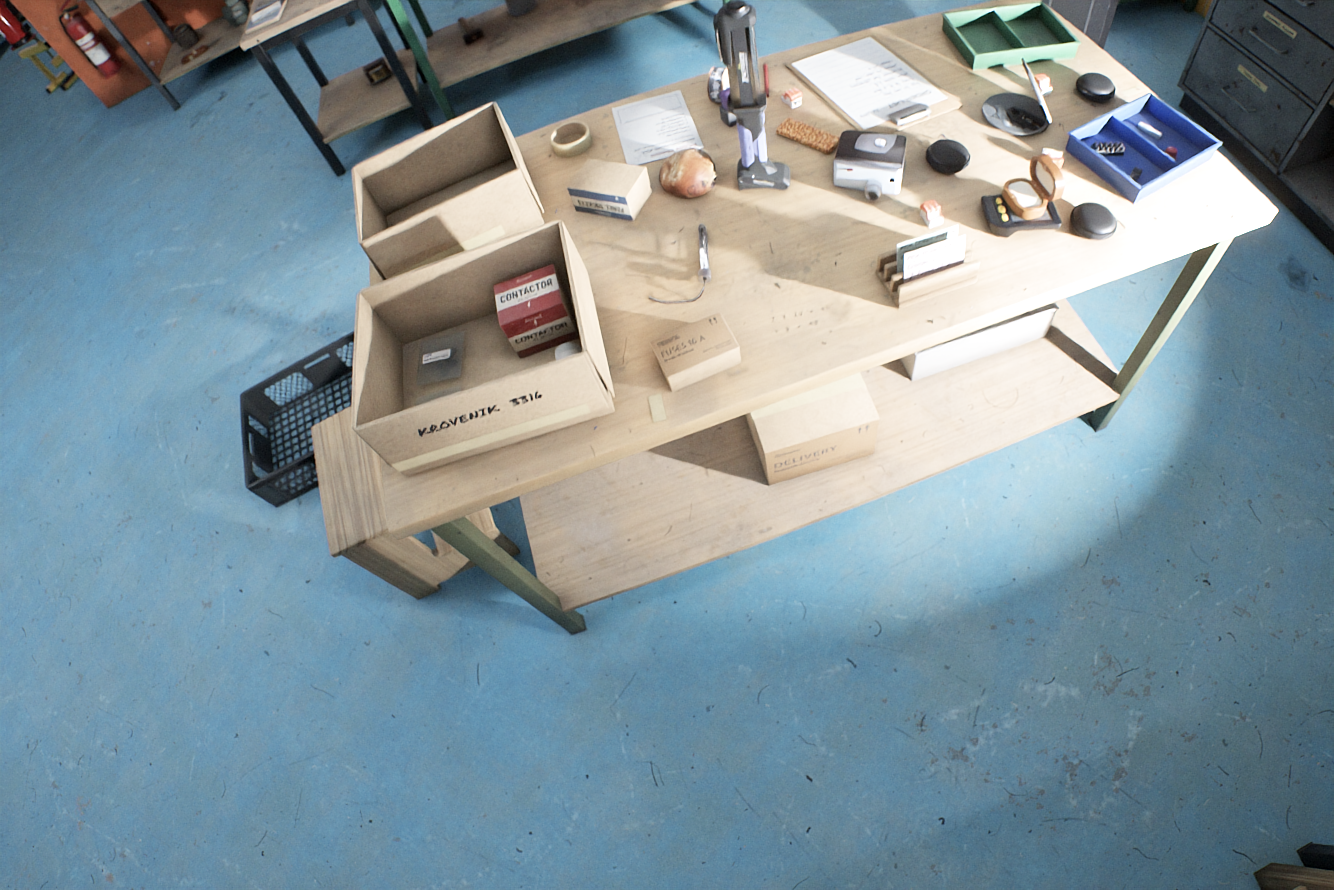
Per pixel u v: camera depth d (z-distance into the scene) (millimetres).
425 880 1483
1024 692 1486
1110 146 1111
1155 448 1700
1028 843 1329
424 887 1475
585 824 1506
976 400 1650
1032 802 1369
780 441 1494
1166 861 1249
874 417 1485
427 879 1484
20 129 4242
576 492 1707
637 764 1558
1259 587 1478
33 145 4005
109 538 2133
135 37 3679
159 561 2048
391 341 1104
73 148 3782
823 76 1320
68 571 2097
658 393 1024
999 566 1637
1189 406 1736
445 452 986
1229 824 1253
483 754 1617
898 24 1390
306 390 2278
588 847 1479
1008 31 1289
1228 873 1207
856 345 1010
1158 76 2395
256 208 2890
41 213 3438
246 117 3367
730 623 1687
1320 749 1277
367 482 1544
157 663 1867
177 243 2905
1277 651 1399
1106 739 1398
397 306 1071
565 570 1615
